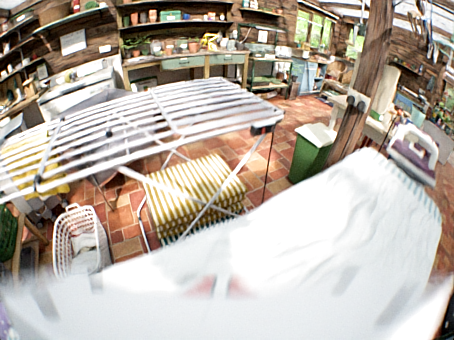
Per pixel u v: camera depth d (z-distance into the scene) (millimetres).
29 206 857
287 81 3180
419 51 1898
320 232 292
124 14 1621
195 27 2193
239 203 1154
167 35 2117
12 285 374
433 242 226
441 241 986
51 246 961
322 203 339
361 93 808
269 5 2423
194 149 1988
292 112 2892
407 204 331
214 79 1030
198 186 1043
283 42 3064
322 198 348
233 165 1821
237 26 2489
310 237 285
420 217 295
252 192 1570
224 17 2297
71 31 1354
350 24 3106
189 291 55
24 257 718
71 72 1419
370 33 600
